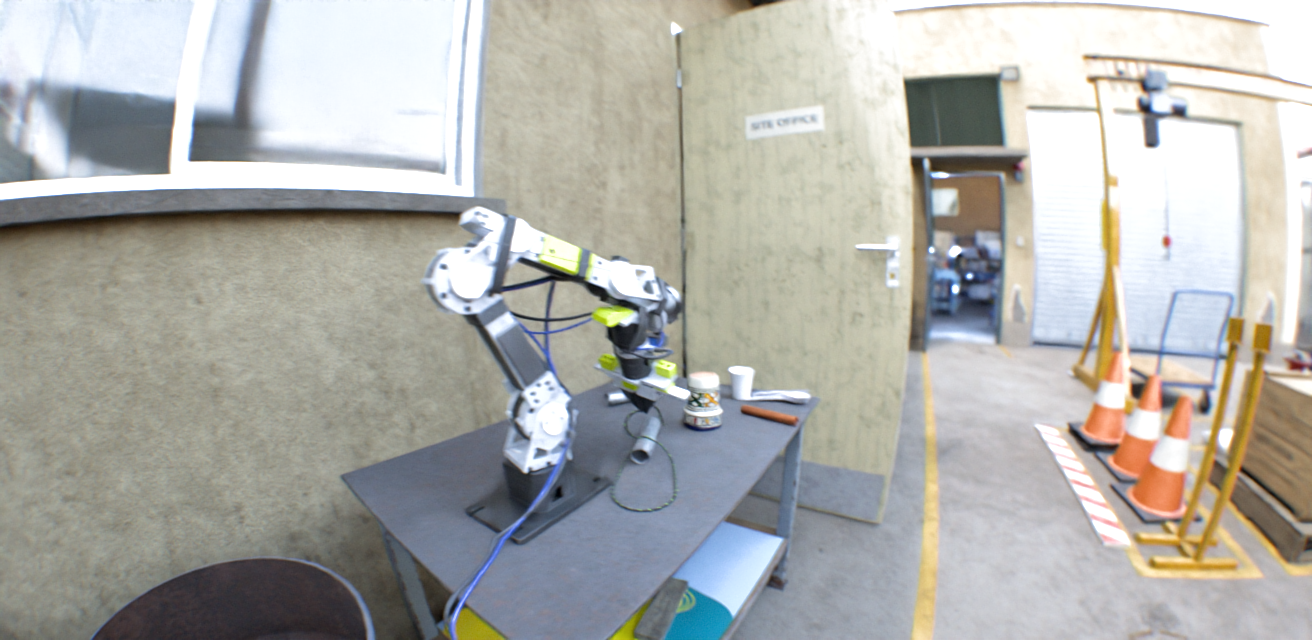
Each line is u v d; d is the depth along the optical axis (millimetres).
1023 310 4042
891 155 1211
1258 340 509
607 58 1266
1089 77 2024
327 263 667
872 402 1351
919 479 1649
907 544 1228
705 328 1720
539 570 454
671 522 562
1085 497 1183
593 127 1246
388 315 781
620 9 1292
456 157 943
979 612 846
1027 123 3677
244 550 511
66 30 452
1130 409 1823
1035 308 4004
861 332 1352
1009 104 3758
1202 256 2575
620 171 1373
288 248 601
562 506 586
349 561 689
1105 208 2194
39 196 214
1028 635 706
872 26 1155
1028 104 3618
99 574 273
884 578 1085
